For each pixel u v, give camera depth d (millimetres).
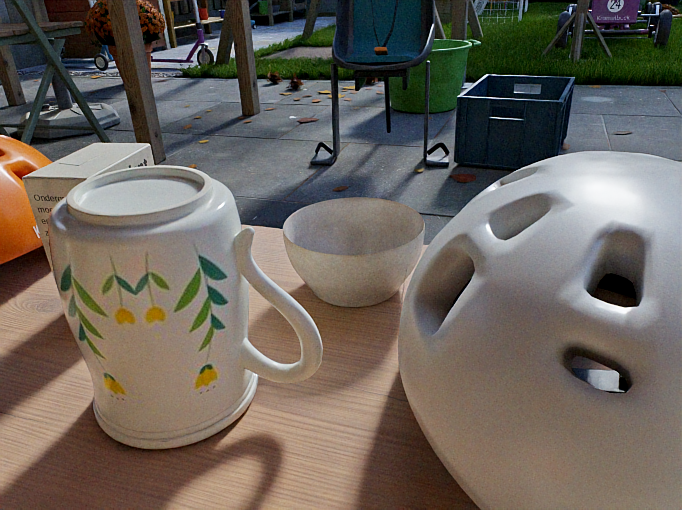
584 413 170
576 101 2508
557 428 174
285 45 4726
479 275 217
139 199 251
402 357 258
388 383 309
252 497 245
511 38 4193
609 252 204
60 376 327
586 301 184
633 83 2793
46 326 376
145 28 3208
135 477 258
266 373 286
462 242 240
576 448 170
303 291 403
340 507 239
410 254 359
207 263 240
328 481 251
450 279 253
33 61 4453
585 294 186
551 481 174
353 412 290
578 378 185
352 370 321
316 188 1636
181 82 3441
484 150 1700
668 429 160
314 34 5203
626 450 163
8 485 257
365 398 299
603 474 165
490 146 1687
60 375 328
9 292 420
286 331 359
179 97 3001
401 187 1612
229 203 255
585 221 210
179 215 235
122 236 221
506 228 243
